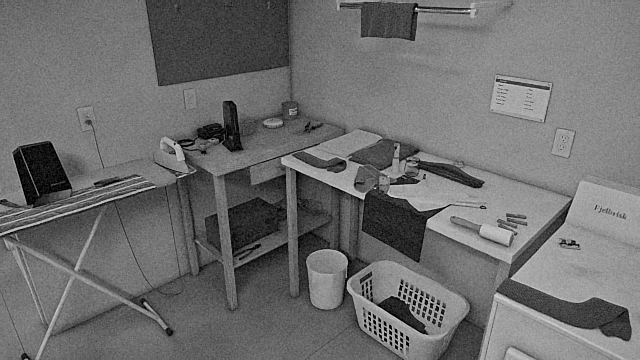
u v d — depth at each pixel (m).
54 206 1.705
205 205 2.664
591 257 1.322
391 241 1.739
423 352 1.968
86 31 1.907
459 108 2.007
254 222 2.513
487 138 1.948
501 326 1.180
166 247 2.555
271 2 2.539
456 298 2.136
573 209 1.510
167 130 2.332
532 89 1.733
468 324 2.312
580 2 1.528
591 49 1.546
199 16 2.251
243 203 2.655
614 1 1.453
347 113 2.553
